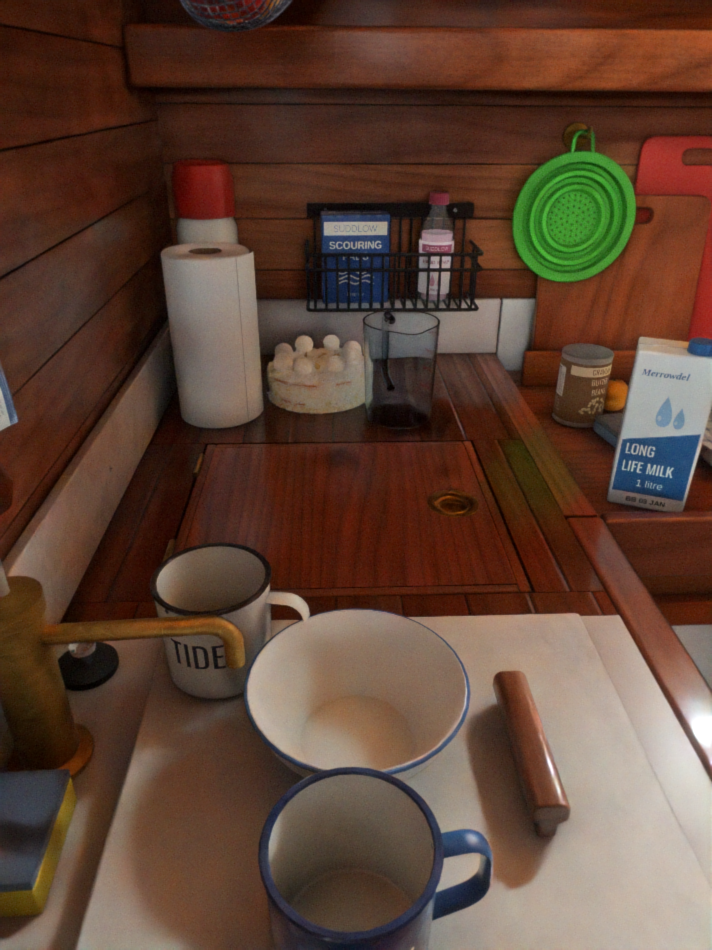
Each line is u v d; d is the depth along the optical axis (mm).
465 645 585
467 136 1115
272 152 1114
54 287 664
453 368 1210
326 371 1051
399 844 387
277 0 581
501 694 501
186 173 976
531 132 1116
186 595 566
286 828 367
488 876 362
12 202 579
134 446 875
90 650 564
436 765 481
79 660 572
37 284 625
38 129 633
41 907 408
